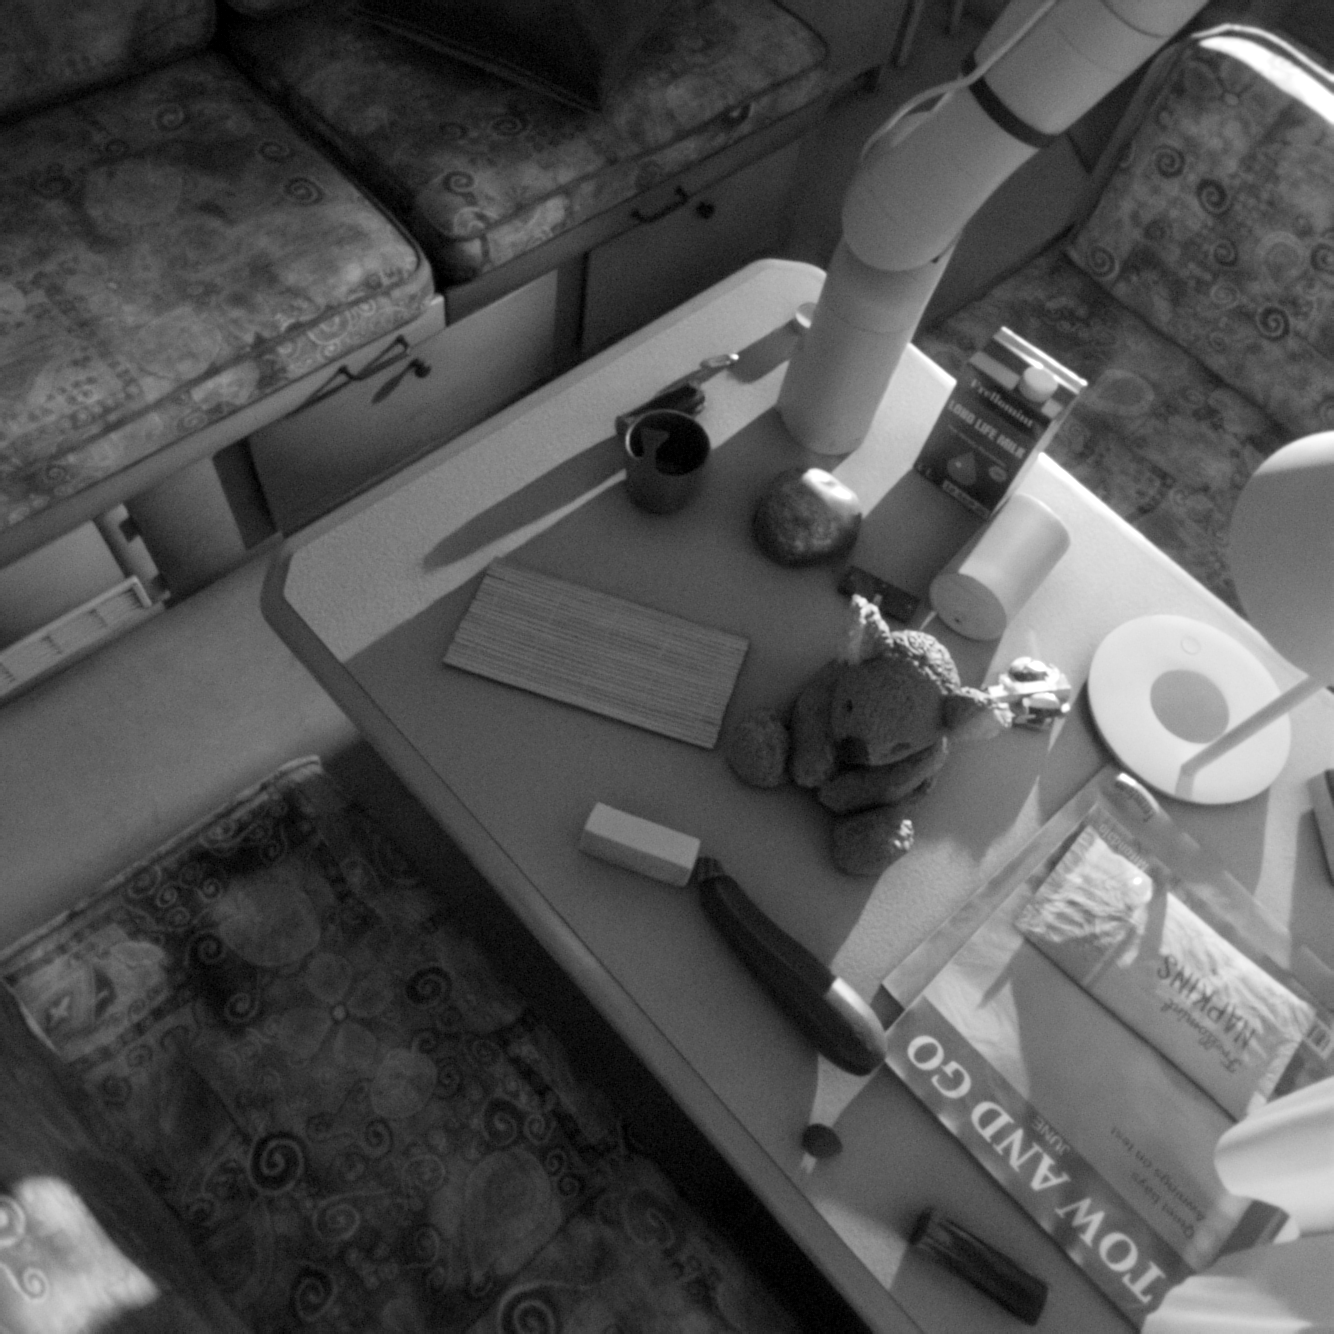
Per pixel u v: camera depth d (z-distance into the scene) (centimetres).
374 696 94.8
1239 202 144.6
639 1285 100.2
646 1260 101.3
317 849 115.0
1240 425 157.5
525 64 161.4
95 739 162.0
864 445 114.2
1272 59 139.0
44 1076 92.7
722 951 88.3
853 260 96.7
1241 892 95.3
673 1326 99.1
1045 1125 84.3
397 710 94.5
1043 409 98.2
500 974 114.2
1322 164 135.1
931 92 78.4
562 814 92.0
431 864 159.4
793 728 93.0
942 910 92.1
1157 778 98.5
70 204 146.9
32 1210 70.3
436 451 107.8
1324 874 97.9
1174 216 152.3
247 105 160.2
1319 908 96.3
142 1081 102.4
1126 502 149.0
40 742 160.8
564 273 181.3
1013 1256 80.6
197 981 107.3
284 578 99.2
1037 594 108.1
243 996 107.4
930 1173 82.5
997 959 89.8
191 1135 100.8
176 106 157.4
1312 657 78.6
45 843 154.3
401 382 169.4
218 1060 104.4
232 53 170.7
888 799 90.9
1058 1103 85.1
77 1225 72.9
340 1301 95.9
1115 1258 80.6
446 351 171.6
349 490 183.5
